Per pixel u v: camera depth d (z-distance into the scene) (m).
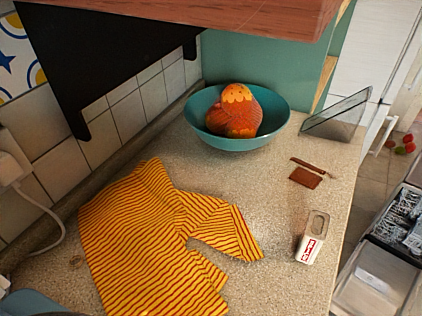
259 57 0.772
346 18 1.175
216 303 0.416
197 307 0.418
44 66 0.410
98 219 0.537
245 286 0.455
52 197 0.512
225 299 0.440
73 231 0.529
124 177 0.603
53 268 0.477
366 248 1.355
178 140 0.725
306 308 0.431
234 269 0.475
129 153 0.658
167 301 0.425
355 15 1.187
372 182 1.881
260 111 0.696
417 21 1.119
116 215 0.530
